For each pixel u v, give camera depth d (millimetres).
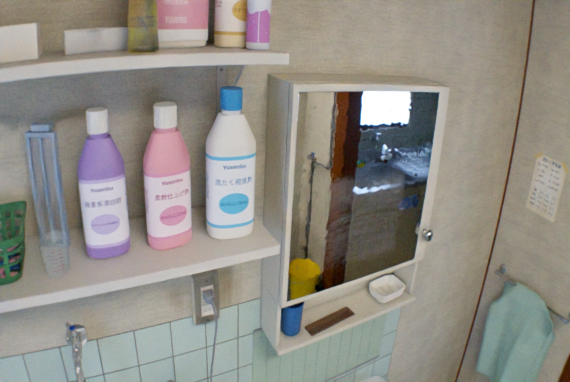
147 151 708
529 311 1453
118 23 732
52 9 661
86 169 653
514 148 1554
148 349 982
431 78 1189
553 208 1401
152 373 1010
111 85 762
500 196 1616
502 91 1407
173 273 710
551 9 1299
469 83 1290
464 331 1820
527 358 1490
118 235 712
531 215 1503
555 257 1405
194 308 986
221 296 1046
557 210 1385
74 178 777
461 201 1462
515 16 1328
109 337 918
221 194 776
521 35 1380
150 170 703
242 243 803
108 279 659
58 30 678
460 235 1529
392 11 1041
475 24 1224
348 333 1345
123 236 721
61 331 852
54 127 727
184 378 1066
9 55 527
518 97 1481
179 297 985
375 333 1425
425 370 1733
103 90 757
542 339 1432
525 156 1507
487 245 1678
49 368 859
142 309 943
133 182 844
